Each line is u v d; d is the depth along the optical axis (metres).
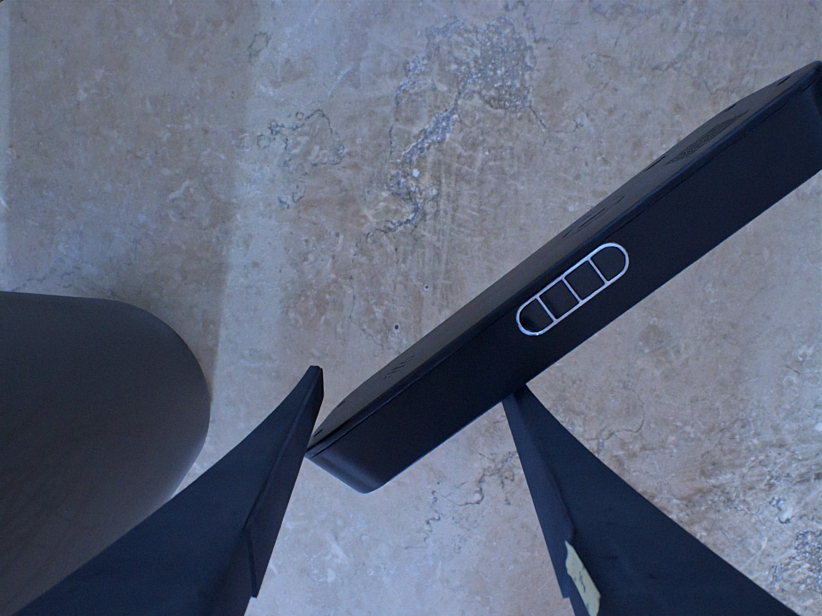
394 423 0.166
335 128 0.398
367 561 0.448
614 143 0.400
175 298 0.416
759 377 0.426
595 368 0.425
